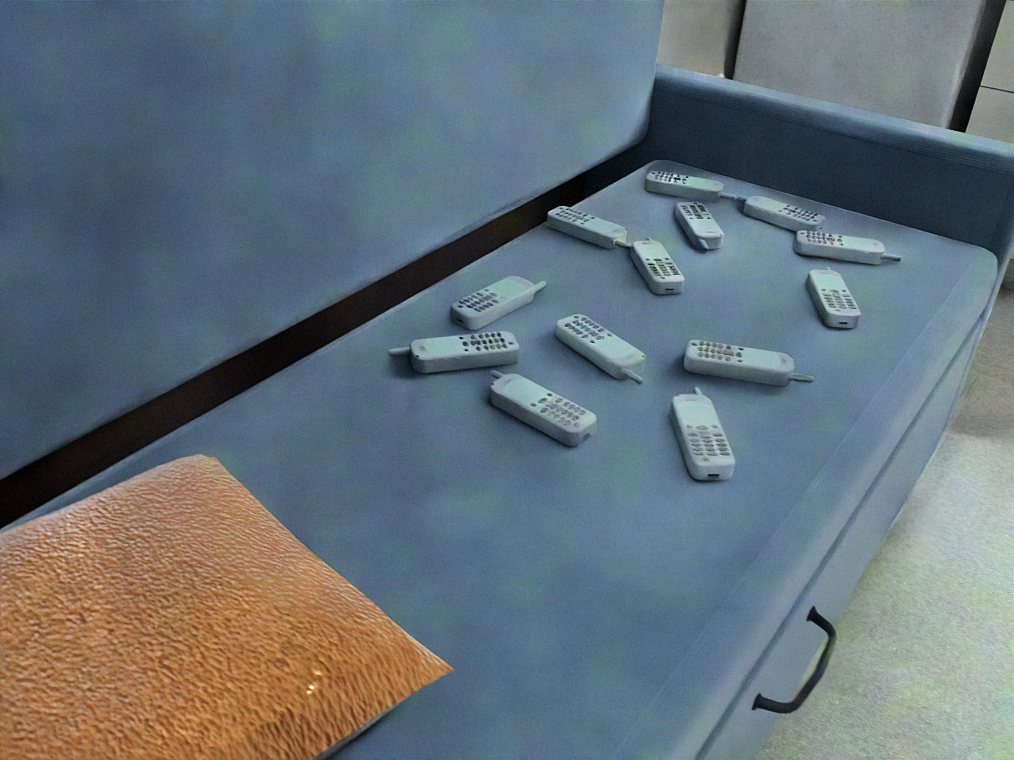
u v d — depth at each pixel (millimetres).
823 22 2331
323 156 1151
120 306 989
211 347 1113
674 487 1027
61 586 737
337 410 1114
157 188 973
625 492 1016
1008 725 1328
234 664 689
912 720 1327
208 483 856
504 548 938
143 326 1022
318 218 1182
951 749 1291
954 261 1524
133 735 636
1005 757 1284
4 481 1115
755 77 2486
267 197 1101
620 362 1185
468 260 1749
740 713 990
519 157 1504
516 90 1431
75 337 958
